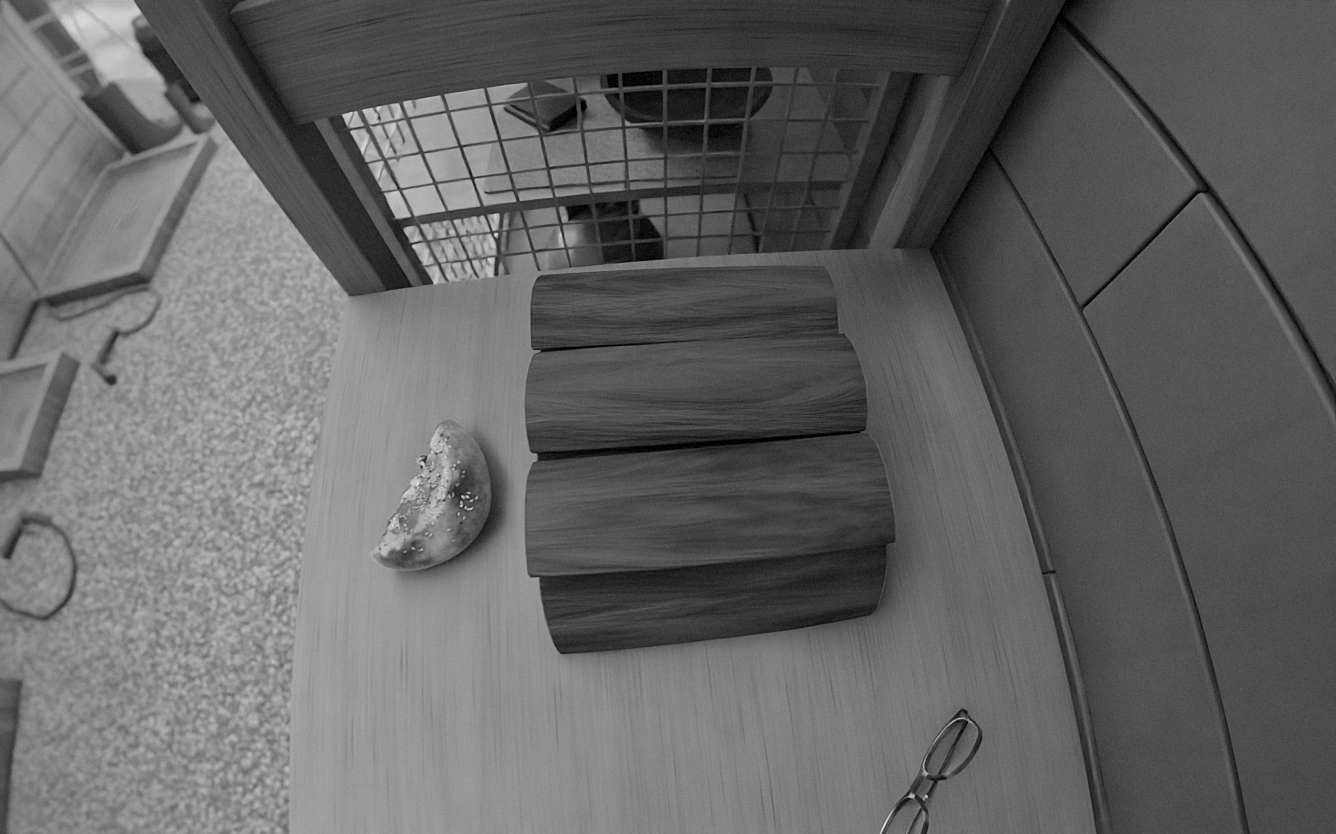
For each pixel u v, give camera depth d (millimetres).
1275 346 211
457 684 376
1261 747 209
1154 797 284
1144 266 296
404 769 348
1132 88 276
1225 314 240
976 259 498
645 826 336
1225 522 248
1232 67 203
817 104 789
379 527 427
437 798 340
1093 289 347
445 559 402
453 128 557
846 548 339
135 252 1441
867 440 369
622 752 358
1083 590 378
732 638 393
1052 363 406
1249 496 232
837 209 747
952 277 556
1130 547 328
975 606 399
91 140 1615
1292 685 196
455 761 352
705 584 358
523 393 480
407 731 360
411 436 462
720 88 762
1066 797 330
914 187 490
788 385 374
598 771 352
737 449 373
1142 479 316
